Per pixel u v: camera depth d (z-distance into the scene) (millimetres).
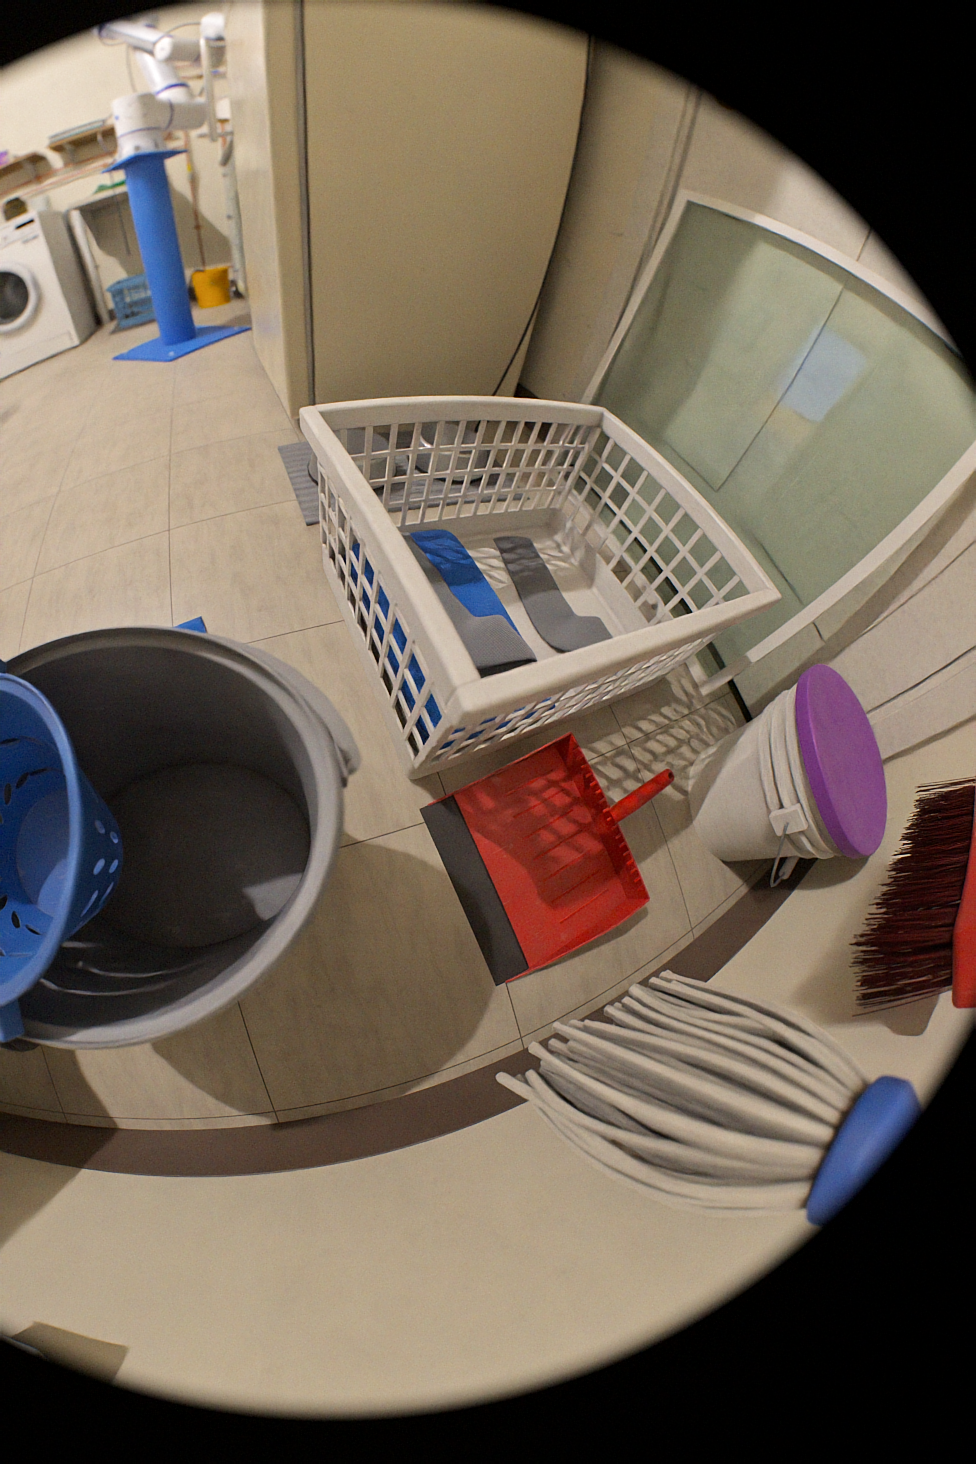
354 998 372
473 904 412
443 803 460
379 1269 87
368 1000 371
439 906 415
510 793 464
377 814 461
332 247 425
